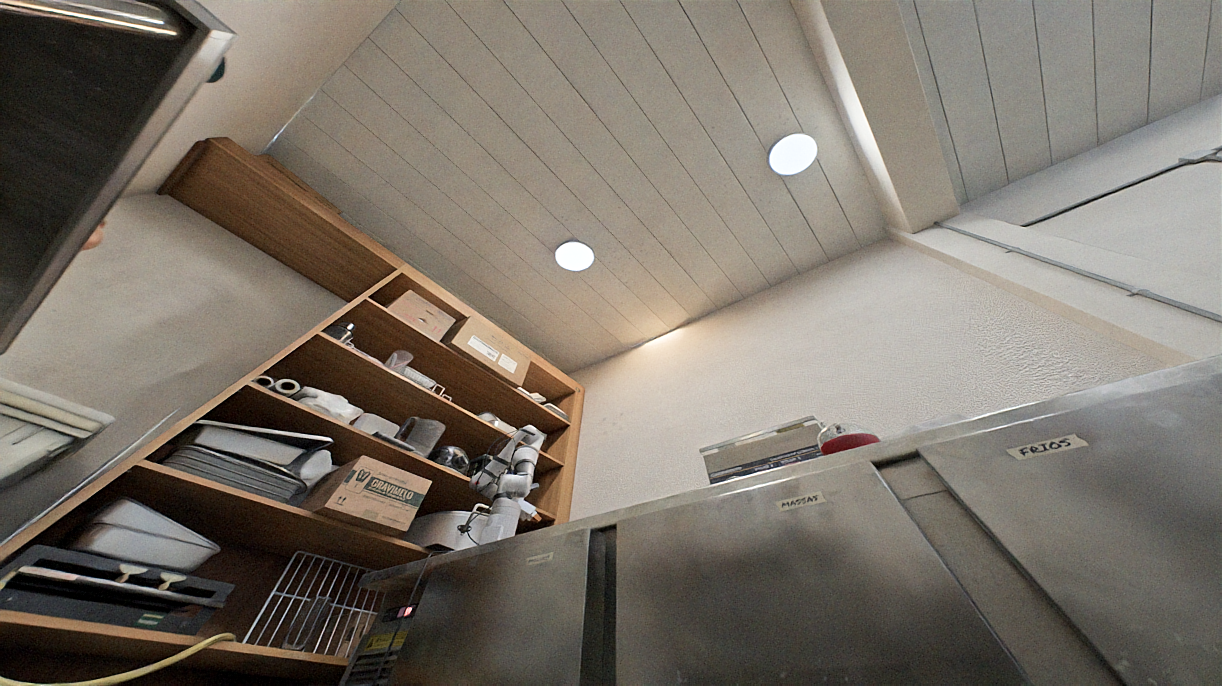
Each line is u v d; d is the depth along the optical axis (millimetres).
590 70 1942
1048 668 402
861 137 2023
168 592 952
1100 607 374
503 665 658
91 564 905
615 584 733
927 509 562
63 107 513
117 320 1526
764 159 2220
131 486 1102
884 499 544
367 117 2099
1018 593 453
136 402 1429
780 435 1123
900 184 2076
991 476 499
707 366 2498
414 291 2356
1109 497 428
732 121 2089
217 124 1745
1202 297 1247
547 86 1991
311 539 1360
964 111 2043
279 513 1214
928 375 1643
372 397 1917
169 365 1567
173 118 521
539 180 2317
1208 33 1816
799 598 508
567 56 1904
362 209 2455
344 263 2227
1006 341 1576
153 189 1889
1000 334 1612
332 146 2202
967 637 405
